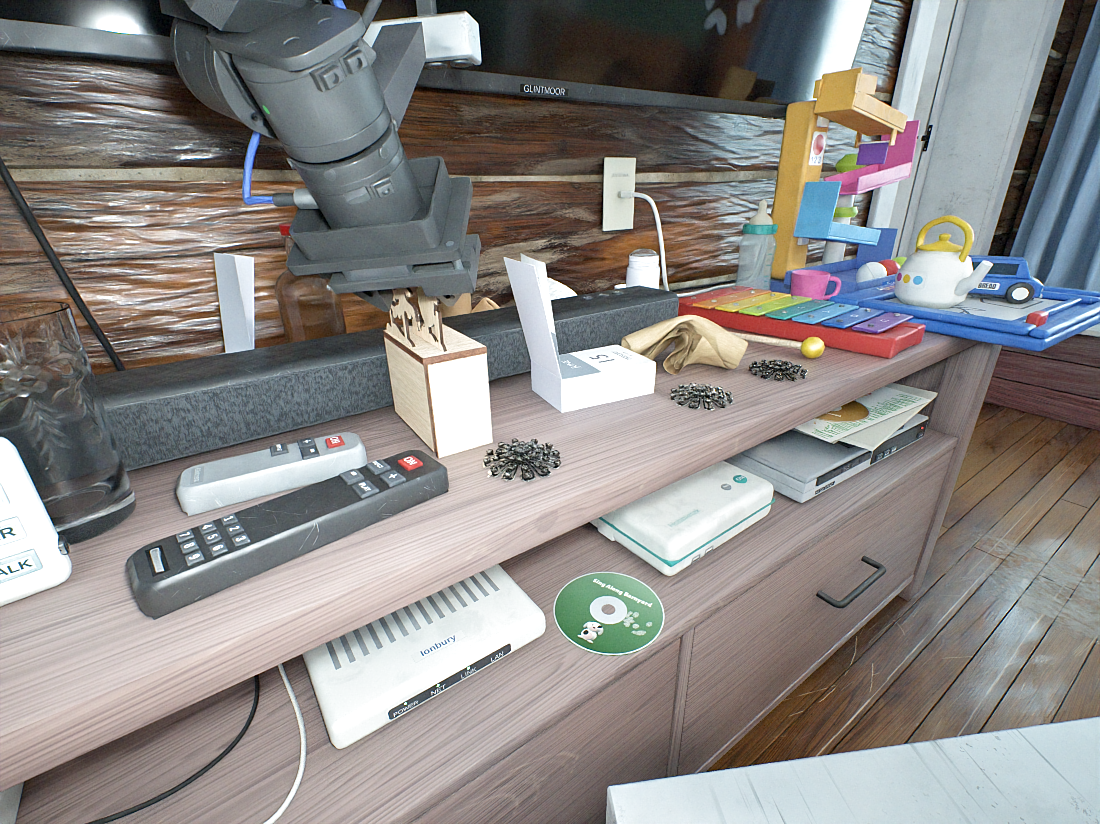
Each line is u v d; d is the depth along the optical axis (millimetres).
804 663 821
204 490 326
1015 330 611
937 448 887
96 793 401
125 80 512
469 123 719
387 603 282
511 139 762
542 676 490
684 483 690
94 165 522
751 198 1113
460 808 425
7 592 255
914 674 912
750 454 791
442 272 311
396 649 481
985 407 1959
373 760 421
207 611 254
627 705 533
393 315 406
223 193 586
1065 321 626
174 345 604
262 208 609
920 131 1929
